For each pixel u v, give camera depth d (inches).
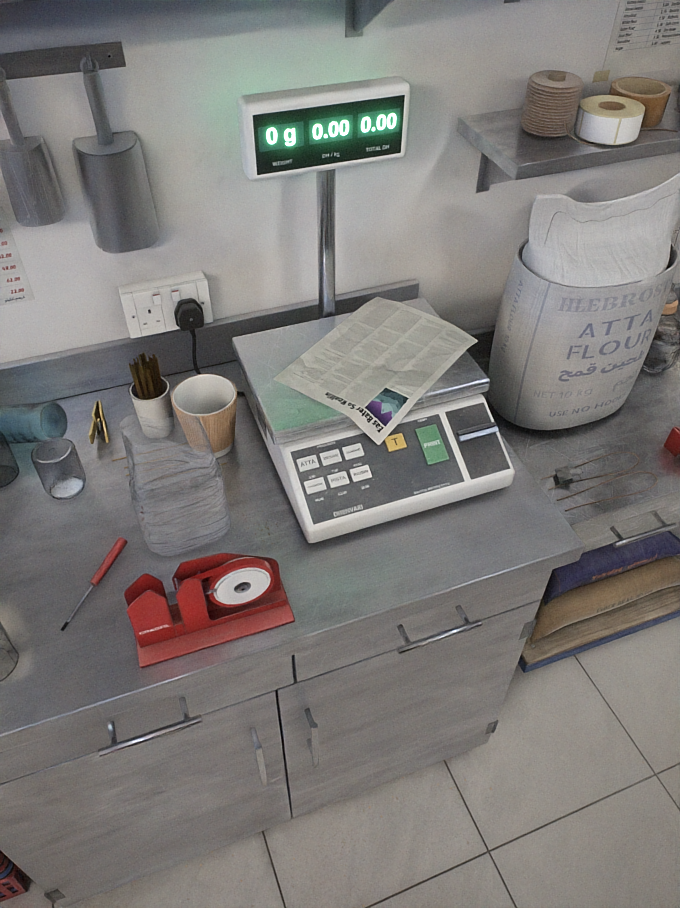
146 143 42.31
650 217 48.71
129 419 49.73
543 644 70.23
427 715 55.18
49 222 41.69
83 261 45.83
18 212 41.01
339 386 44.32
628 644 76.41
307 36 41.44
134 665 36.89
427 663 48.71
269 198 47.38
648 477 53.18
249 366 45.66
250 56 41.09
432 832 63.44
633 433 56.43
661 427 56.93
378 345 47.23
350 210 50.11
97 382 51.31
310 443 42.51
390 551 42.01
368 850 62.41
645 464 54.10
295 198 48.03
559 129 45.07
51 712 35.13
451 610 44.63
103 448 47.75
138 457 47.20
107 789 44.65
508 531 43.10
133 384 46.92
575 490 52.24
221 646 37.67
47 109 39.30
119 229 43.13
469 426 44.51
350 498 41.75
